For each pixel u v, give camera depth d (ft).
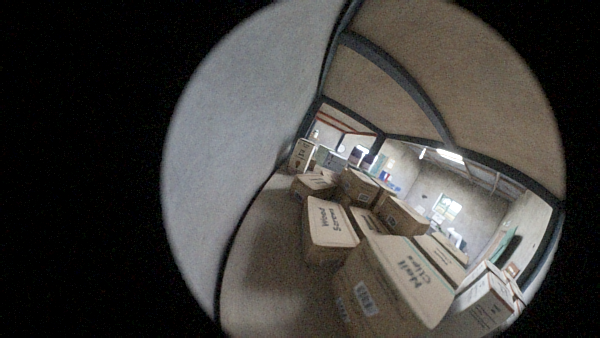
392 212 0.788
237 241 0.241
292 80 0.356
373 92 0.945
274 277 0.244
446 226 10.747
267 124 0.399
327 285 0.338
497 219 5.928
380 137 2.239
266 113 0.328
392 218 0.769
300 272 0.332
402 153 13.489
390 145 12.355
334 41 0.301
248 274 0.178
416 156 14.674
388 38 0.259
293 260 0.364
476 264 4.944
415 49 0.272
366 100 1.193
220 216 0.175
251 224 0.361
